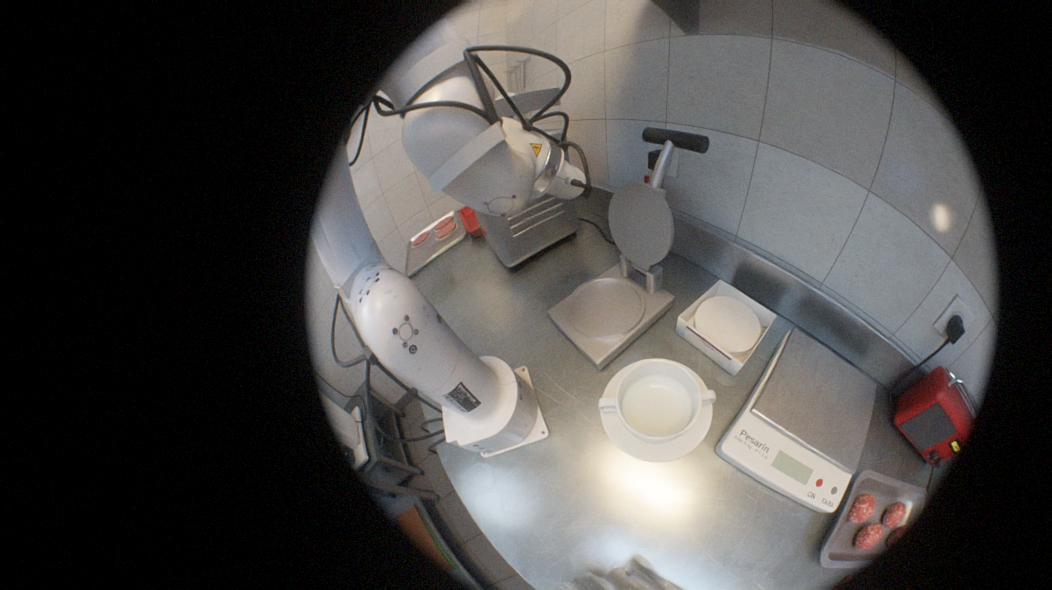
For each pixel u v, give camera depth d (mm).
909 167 140
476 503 167
